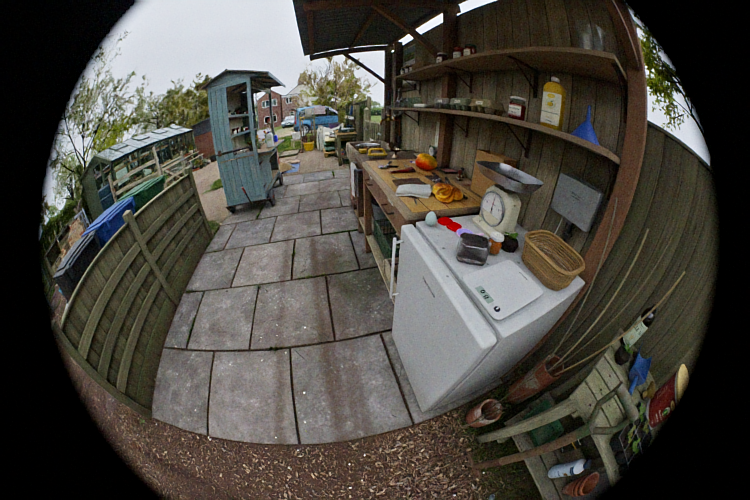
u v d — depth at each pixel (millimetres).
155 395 563
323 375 1058
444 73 1104
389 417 858
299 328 1326
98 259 433
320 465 598
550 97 446
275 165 3714
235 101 2545
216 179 4619
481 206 809
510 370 917
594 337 498
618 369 258
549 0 232
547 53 346
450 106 1004
